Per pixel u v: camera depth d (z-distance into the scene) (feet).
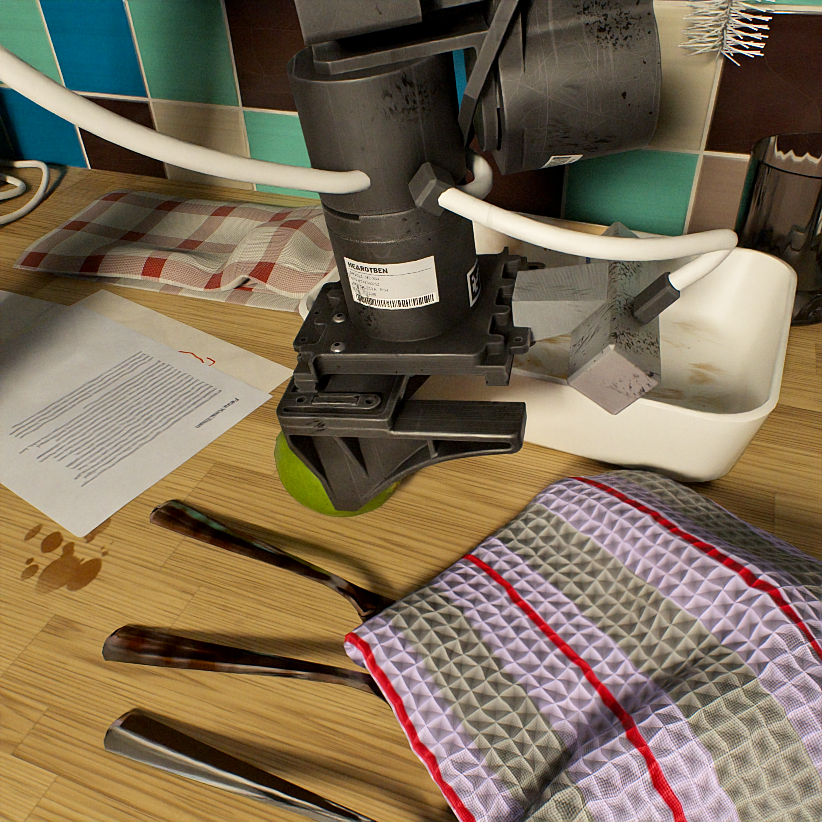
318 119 0.840
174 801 0.991
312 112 0.840
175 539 1.340
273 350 1.783
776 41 1.728
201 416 1.597
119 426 1.581
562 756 0.964
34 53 2.487
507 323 1.033
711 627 0.979
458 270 0.973
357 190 0.860
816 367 1.655
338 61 0.806
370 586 1.246
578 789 0.845
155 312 1.930
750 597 0.962
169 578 1.274
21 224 2.368
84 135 2.616
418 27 0.833
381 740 1.044
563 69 0.810
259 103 2.298
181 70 2.327
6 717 1.090
